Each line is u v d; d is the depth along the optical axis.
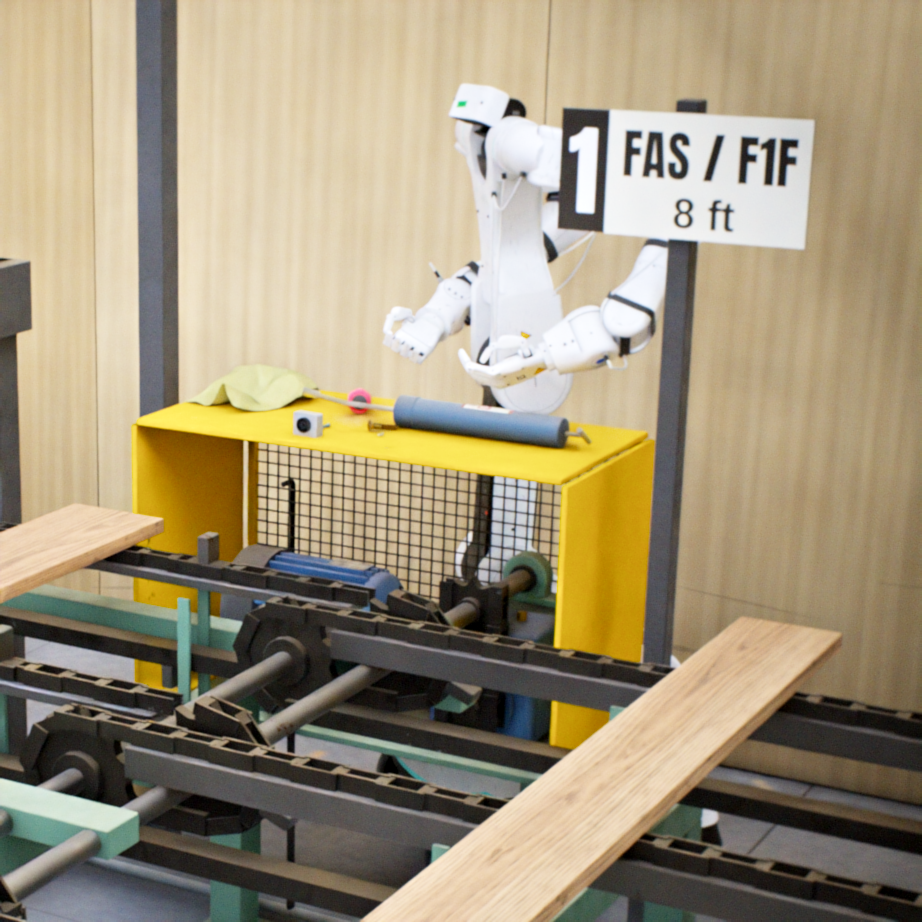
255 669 3.778
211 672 4.105
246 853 3.286
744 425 5.019
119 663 5.974
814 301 4.864
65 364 5.971
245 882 3.249
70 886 4.663
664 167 3.696
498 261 4.297
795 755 5.155
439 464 3.978
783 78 4.777
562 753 3.650
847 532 4.956
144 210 4.396
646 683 3.518
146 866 4.754
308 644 3.849
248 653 3.914
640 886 2.901
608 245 5.080
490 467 3.936
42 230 5.900
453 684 3.845
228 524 4.659
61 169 5.819
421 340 4.493
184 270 5.697
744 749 5.218
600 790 2.991
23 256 5.954
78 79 5.720
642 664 3.548
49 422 6.049
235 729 3.341
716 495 5.096
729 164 3.637
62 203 5.844
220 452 4.585
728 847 4.830
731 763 5.245
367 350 5.477
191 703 3.623
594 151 3.753
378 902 3.133
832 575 4.999
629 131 3.712
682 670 3.436
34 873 3.017
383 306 5.423
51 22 5.720
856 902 2.764
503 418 4.086
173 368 4.498
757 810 3.470
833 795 5.098
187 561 4.076
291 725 3.561
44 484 6.112
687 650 5.230
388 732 3.792
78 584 6.138
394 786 3.078
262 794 3.185
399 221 5.342
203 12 5.479
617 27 4.940
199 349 5.734
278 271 5.553
